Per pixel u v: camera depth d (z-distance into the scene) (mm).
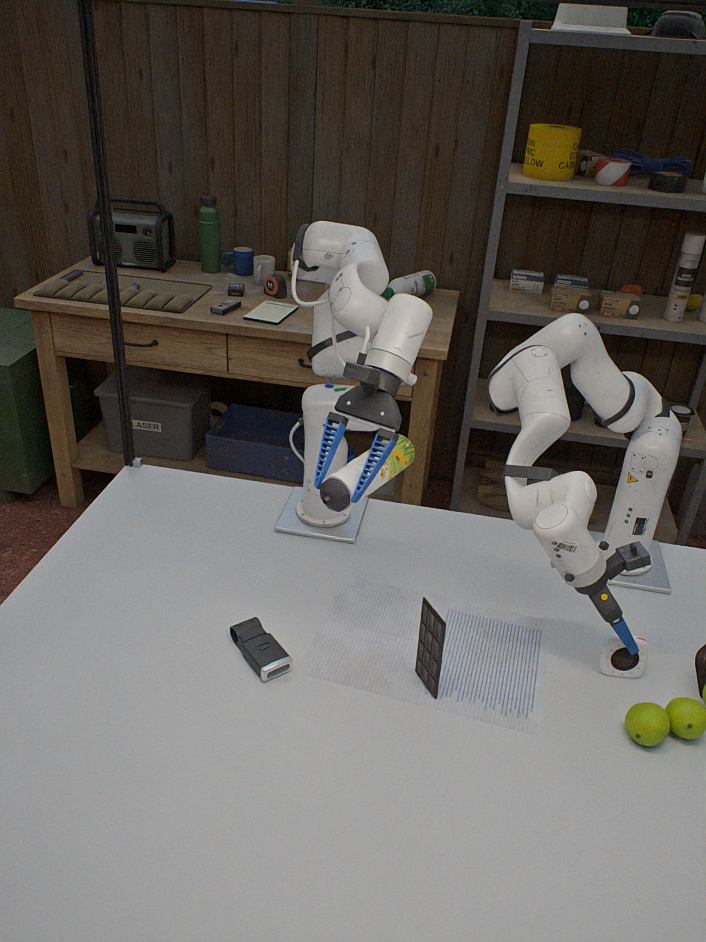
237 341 2659
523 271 2872
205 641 1420
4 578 2756
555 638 1481
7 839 1068
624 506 1599
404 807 1146
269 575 1595
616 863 1089
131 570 1584
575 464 3354
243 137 2938
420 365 2577
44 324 2759
